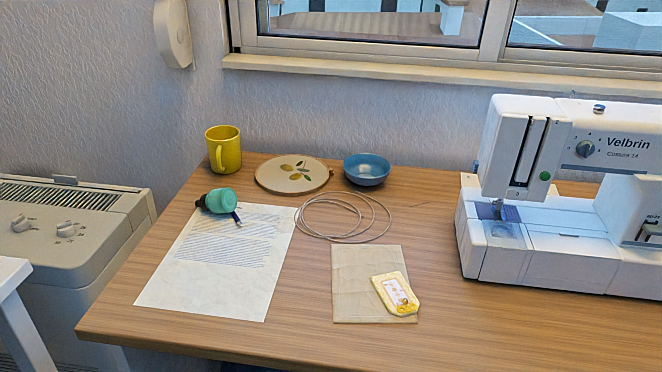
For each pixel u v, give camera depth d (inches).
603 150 24.80
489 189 27.02
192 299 27.66
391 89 39.49
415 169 41.54
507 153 25.56
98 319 26.23
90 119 45.88
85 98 44.59
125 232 37.43
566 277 28.06
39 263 32.27
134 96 43.65
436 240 32.97
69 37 41.24
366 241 32.64
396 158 43.20
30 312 35.58
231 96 42.13
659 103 36.82
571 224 29.49
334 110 41.38
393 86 39.31
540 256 27.46
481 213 30.30
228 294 28.07
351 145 43.13
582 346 25.38
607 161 25.12
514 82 36.44
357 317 26.61
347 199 37.18
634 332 26.29
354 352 24.71
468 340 25.55
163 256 30.88
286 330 25.86
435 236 33.36
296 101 41.44
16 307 27.57
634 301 28.34
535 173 26.01
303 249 31.81
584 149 24.55
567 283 28.31
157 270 29.71
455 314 27.13
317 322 26.39
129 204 38.56
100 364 38.32
